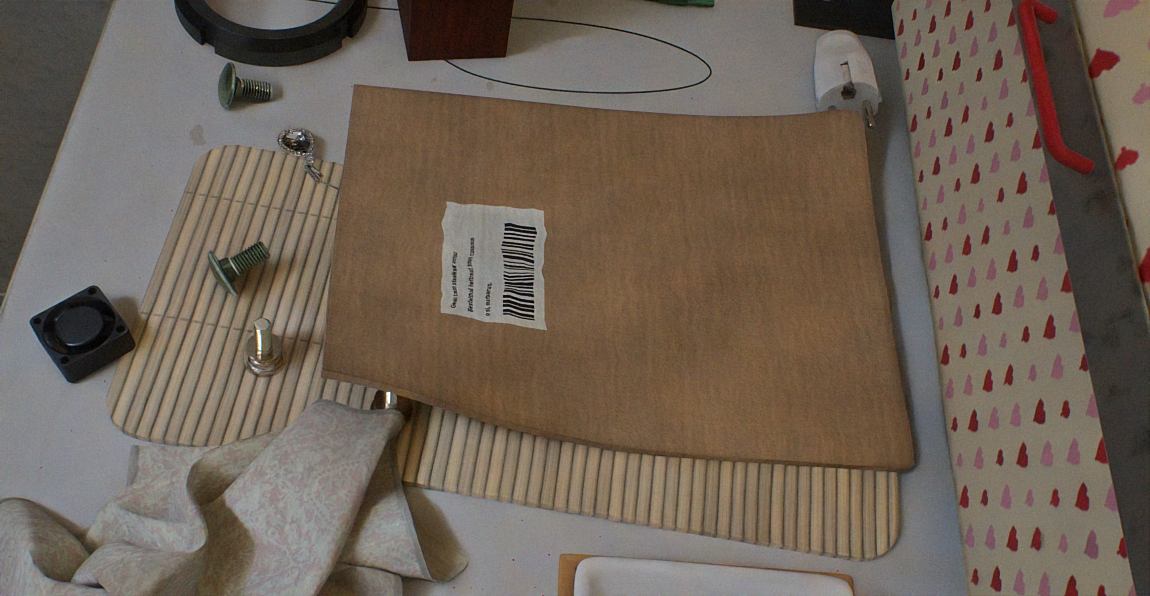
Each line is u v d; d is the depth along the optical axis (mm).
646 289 654
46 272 619
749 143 723
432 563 563
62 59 962
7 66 970
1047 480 503
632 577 525
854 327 660
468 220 660
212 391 591
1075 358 494
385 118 697
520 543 576
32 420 575
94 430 577
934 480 627
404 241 643
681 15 786
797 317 659
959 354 604
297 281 631
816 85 741
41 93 992
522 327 625
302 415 572
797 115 731
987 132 605
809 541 593
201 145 676
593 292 648
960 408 595
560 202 678
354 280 614
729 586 530
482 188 675
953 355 611
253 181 661
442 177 676
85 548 537
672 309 650
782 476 610
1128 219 477
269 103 699
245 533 541
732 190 701
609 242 668
